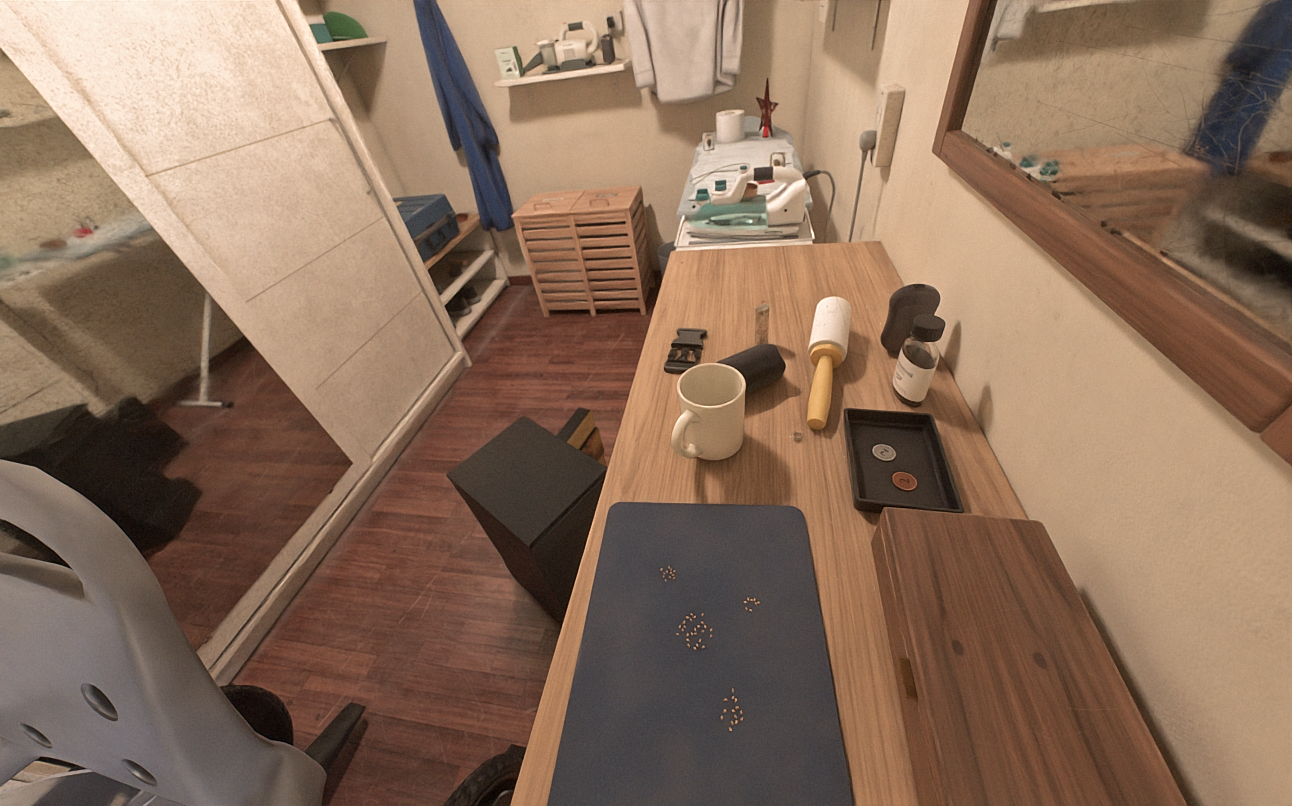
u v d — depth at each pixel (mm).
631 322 2502
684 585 435
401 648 1304
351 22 2108
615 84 2194
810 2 1888
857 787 316
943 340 649
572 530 1008
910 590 352
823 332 640
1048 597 336
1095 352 369
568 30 2009
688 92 2001
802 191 1031
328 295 1600
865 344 688
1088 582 374
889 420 555
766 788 318
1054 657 308
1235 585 263
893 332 635
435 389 2101
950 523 390
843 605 408
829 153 1544
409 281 1987
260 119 1371
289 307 1464
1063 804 255
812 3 1889
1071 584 341
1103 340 361
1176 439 299
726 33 1852
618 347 2332
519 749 1041
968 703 295
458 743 1111
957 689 301
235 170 1305
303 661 1312
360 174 1729
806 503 492
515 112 2358
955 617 334
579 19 2057
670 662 386
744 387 508
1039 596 338
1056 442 414
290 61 1460
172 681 420
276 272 1422
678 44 1905
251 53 1345
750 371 606
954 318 616
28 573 442
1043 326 433
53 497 413
